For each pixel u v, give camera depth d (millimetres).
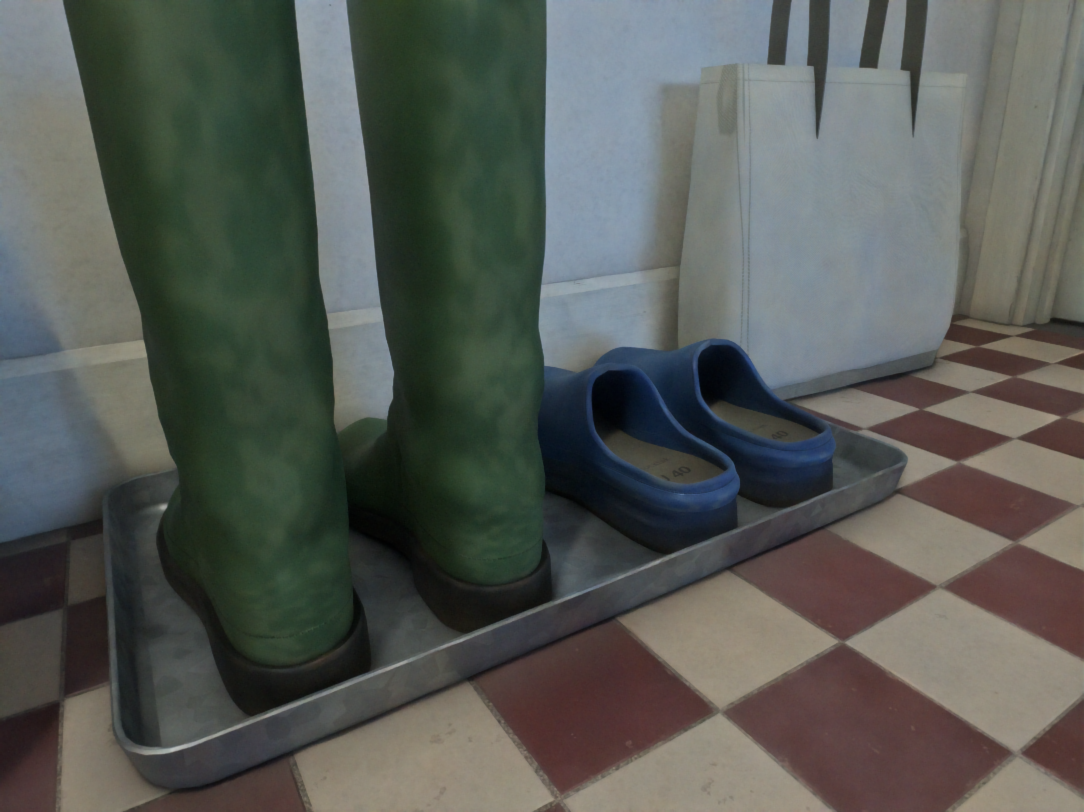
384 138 345
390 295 390
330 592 352
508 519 398
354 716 357
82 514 568
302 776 336
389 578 483
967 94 1049
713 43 780
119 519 547
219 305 283
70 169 512
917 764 333
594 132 734
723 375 683
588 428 541
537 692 385
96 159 519
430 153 327
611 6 703
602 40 708
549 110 700
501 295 354
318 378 327
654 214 805
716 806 315
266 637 343
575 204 747
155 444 582
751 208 697
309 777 335
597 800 320
